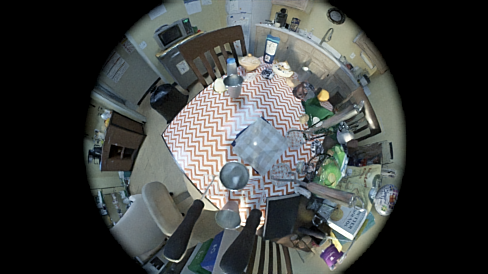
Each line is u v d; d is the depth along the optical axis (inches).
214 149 12.27
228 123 13.08
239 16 18.40
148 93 53.05
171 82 46.41
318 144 11.44
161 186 12.09
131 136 27.95
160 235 11.52
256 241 10.60
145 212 12.23
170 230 6.88
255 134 12.27
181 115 13.36
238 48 48.19
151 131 43.61
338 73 19.80
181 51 7.22
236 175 11.39
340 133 13.43
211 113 13.40
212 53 12.17
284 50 33.23
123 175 25.08
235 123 13.09
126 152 27.84
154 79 49.50
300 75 14.22
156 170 38.27
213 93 14.27
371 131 8.06
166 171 38.70
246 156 11.85
